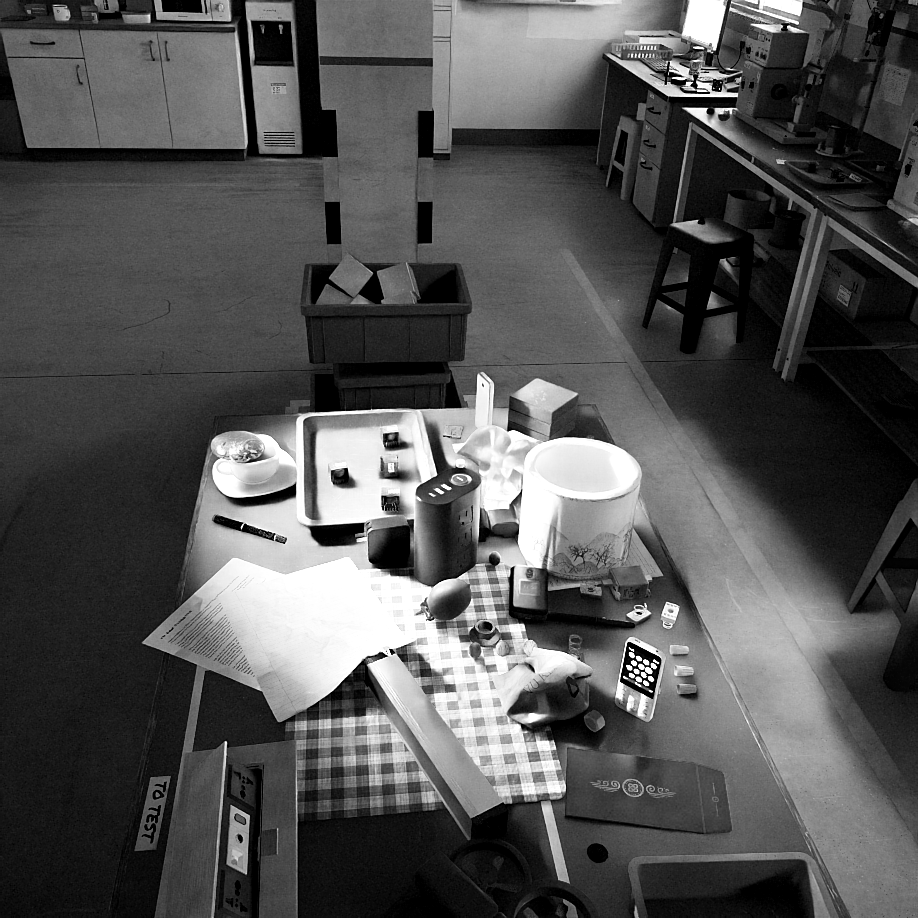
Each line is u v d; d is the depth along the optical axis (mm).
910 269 2747
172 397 3390
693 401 3508
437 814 1065
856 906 1779
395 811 1064
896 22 3975
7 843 1829
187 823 961
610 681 1253
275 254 4693
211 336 3844
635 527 1556
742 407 3481
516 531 1512
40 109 5798
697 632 1342
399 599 1377
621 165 5732
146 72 5755
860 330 3831
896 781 2034
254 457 1572
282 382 3520
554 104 6687
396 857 1017
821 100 4555
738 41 5499
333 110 2909
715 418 3401
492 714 1193
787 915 973
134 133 5947
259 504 1574
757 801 1096
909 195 3096
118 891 972
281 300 4193
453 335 2787
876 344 3737
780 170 3587
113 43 5642
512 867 1011
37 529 2692
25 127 5846
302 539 1495
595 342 3929
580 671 1189
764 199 5024
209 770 991
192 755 1038
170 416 3272
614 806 1079
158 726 1160
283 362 3664
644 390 3569
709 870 966
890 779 2038
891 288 3839
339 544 1488
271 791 999
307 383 3521
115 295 4174
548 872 1008
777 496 2977
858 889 1810
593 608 1378
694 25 5559
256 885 980
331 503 1580
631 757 1142
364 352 2788
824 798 1989
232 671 1242
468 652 1288
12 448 3058
